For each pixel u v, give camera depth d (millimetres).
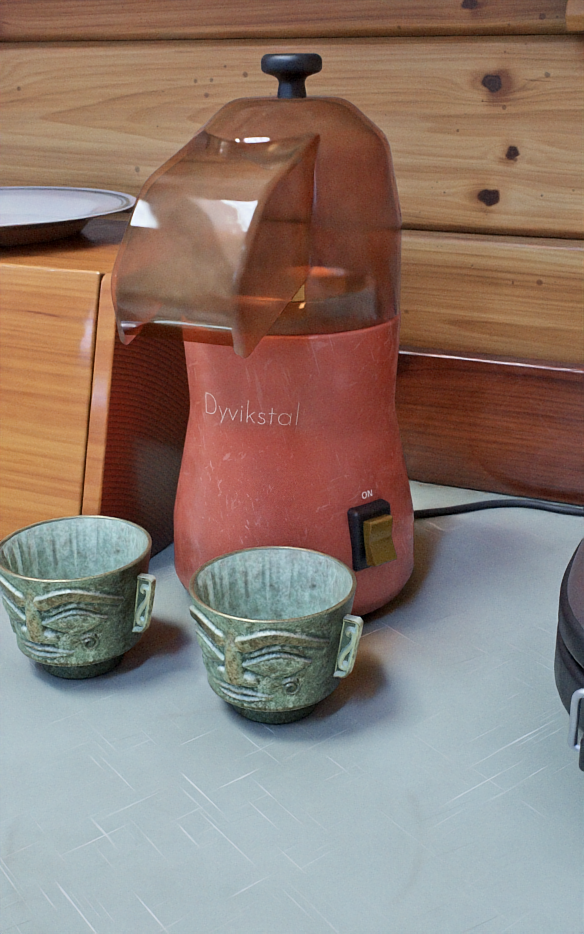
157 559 705
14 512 670
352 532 592
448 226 776
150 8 818
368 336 574
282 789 485
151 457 688
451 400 793
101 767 501
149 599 556
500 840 453
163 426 697
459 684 564
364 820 465
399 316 602
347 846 450
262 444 582
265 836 456
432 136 759
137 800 479
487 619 627
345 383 575
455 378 787
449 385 790
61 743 519
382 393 598
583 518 760
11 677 574
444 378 790
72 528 603
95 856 446
